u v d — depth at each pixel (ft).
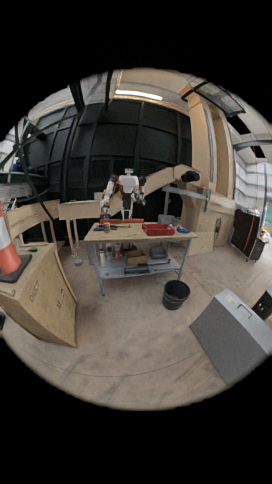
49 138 3.662
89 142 5.401
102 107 3.658
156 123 5.897
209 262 6.694
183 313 3.243
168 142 7.099
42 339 1.094
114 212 6.112
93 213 5.771
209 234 7.866
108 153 6.362
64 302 2.229
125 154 6.754
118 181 4.439
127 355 1.733
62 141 4.520
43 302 1.246
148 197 8.985
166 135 6.709
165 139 6.906
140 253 5.218
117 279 4.879
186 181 5.889
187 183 6.414
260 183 13.973
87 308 3.102
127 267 4.325
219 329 1.505
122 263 4.554
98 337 2.146
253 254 5.946
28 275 1.034
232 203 7.712
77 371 0.726
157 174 5.809
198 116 4.058
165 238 3.297
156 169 8.018
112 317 2.981
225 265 6.274
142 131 6.158
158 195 9.134
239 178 17.697
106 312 3.132
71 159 5.743
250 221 6.049
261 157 8.472
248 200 20.164
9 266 0.771
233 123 5.126
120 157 6.930
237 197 20.300
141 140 6.592
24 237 6.102
